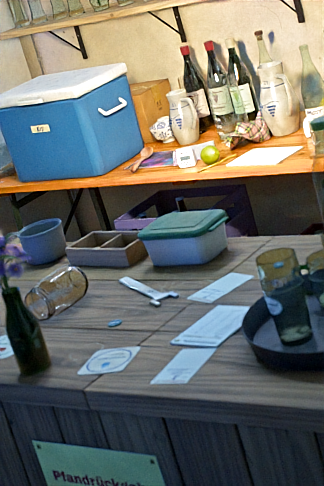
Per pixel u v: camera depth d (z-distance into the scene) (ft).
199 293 7.346
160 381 6.273
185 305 7.227
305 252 7.505
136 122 13.944
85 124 13.291
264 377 5.966
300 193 14.525
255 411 5.737
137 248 8.295
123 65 13.766
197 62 14.652
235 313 6.842
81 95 13.230
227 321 6.763
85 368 6.726
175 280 7.717
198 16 14.358
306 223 14.656
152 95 14.389
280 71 12.692
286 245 7.730
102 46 15.471
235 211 13.991
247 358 6.240
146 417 6.312
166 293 7.456
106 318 7.405
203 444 6.134
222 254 7.924
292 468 5.816
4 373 7.021
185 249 7.840
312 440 5.657
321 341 6.133
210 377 6.149
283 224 14.883
